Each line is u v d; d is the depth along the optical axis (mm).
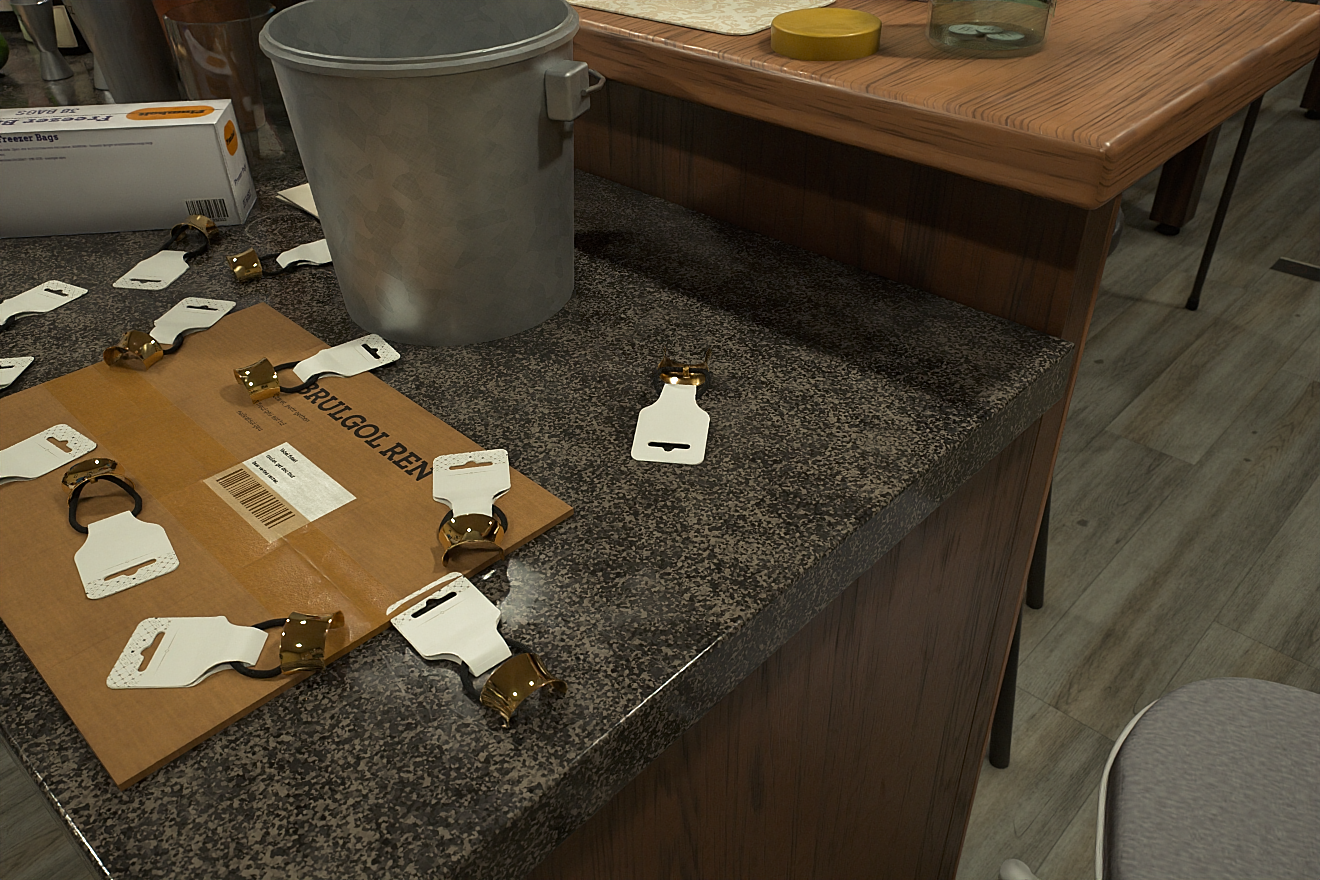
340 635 483
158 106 857
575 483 579
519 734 440
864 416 627
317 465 591
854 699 678
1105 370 2368
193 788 423
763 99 694
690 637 483
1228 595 1783
